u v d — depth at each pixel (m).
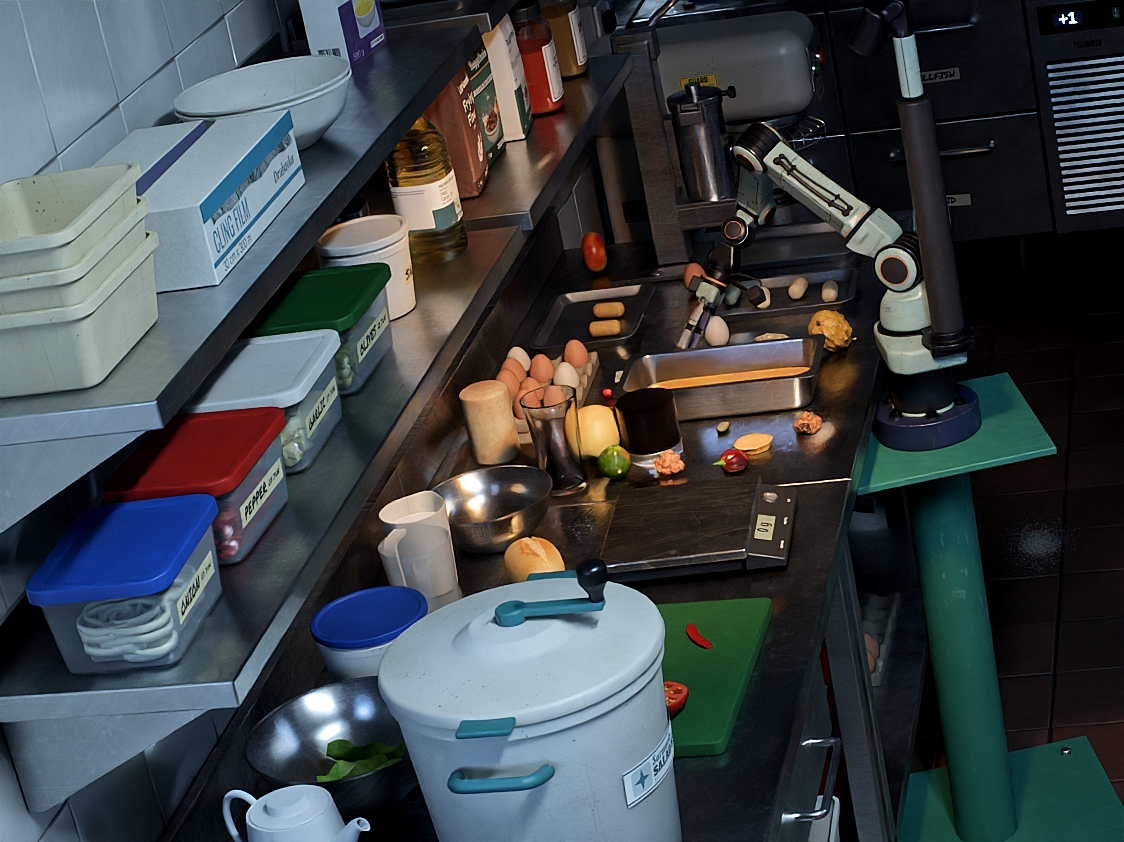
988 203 6.727
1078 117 6.591
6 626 2.689
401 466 3.970
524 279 4.751
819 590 3.499
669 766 2.878
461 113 3.827
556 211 5.022
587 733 2.758
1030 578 5.317
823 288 4.497
